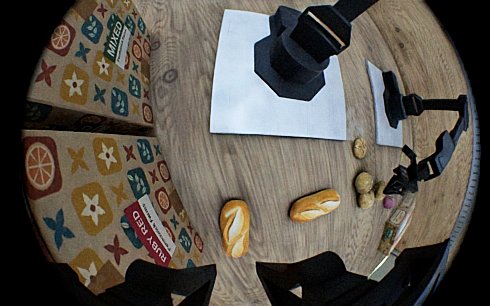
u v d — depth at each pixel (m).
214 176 0.295
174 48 0.252
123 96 0.148
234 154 0.300
